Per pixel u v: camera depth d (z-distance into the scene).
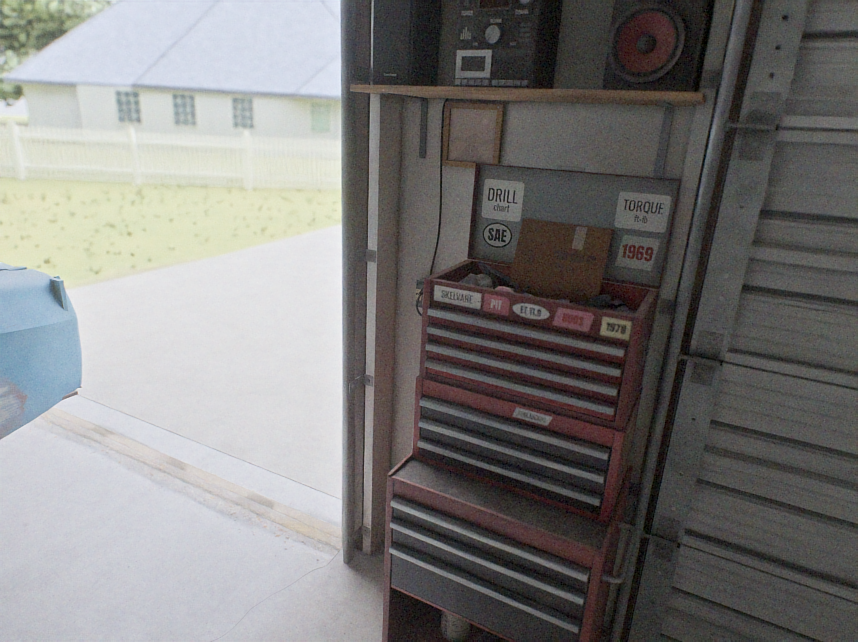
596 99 1.522
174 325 5.055
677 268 1.614
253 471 3.055
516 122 1.866
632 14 1.434
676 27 1.394
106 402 3.686
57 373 2.131
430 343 1.630
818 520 1.601
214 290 6.099
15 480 2.886
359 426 2.338
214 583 2.319
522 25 1.563
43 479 2.904
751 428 1.622
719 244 1.494
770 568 1.657
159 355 4.427
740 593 1.762
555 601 1.513
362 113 1.951
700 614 1.842
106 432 3.346
